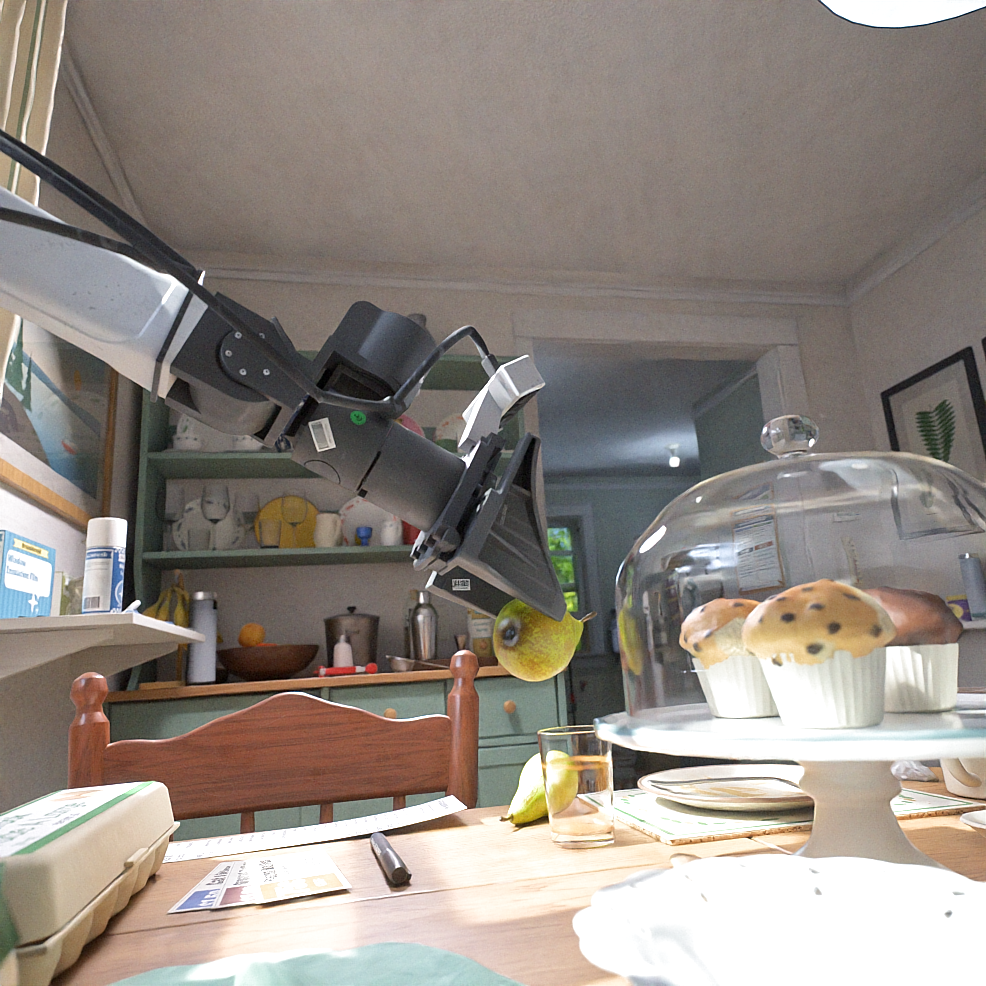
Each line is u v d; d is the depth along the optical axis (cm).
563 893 47.1
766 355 292.9
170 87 183.7
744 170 228.2
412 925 43.0
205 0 161.4
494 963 36.8
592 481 589.0
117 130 196.6
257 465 222.0
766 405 293.2
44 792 150.9
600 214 245.3
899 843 39.5
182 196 223.8
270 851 64.4
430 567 49.1
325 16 166.7
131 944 43.3
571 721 538.4
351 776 86.0
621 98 195.9
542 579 47.5
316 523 220.1
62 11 113.1
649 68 186.8
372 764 86.8
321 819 84.5
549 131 206.1
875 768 40.2
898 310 274.7
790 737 31.4
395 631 233.3
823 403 286.9
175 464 216.0
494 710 194.8
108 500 186.2
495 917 43.4
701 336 280.8
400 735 88.3
